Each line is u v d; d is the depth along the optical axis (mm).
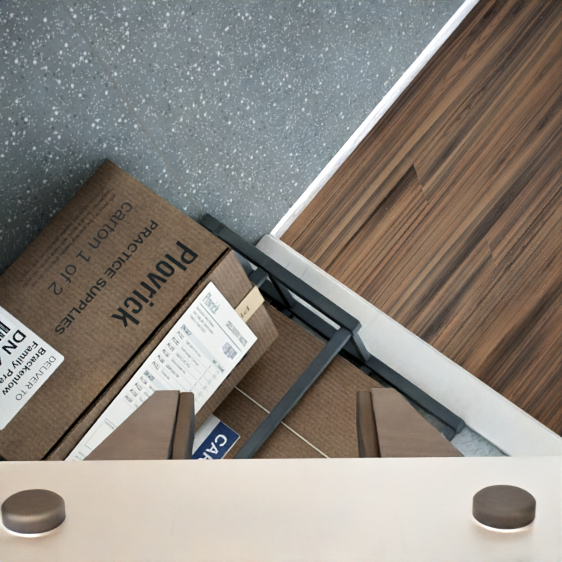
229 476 165
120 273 2091
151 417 218
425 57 2701
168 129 2239
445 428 2399
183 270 2074
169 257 2085
